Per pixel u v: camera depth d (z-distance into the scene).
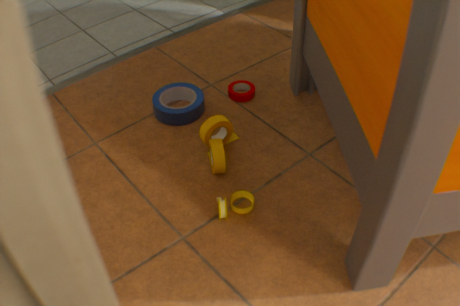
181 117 1.030
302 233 0.825
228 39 1.331
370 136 0.656
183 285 0.751
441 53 0.418
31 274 0.278
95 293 0.339
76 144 1.010
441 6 0.387
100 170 0.950
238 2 1.520
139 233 0.831
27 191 0.243
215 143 0.900
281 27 1.385
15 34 0.195
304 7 0.959
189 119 1.042
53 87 1.173
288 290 0.740
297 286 0.745
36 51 1.328
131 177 0.934
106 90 1.158
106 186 0.917
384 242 0.635
